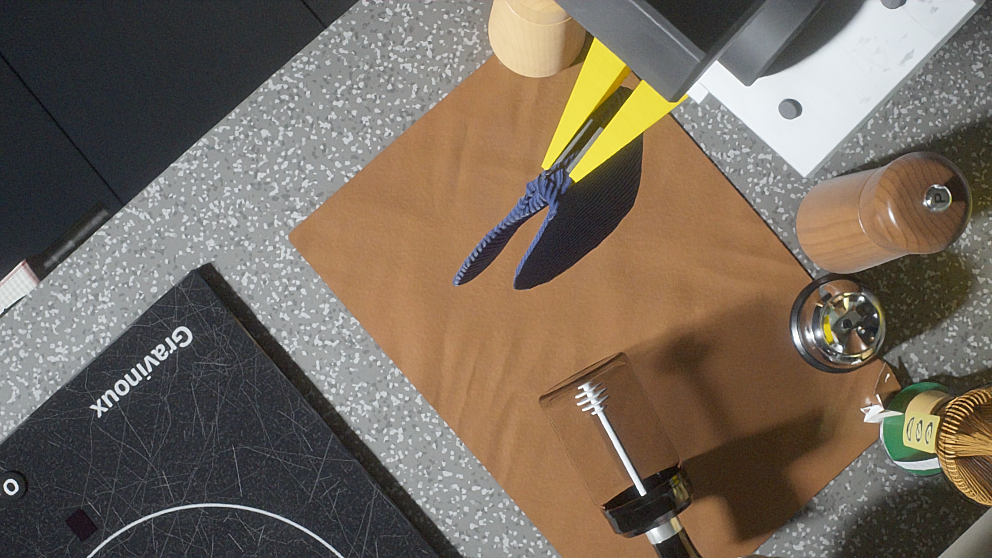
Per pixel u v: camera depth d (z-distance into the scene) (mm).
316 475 787
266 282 797
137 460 787
